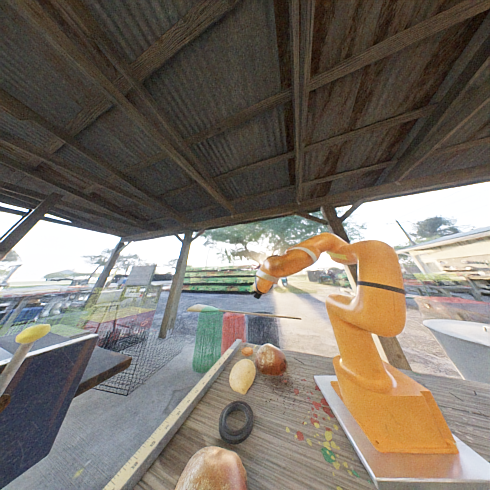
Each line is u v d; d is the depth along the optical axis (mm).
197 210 2645
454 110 1172
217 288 6614
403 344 1525
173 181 2024
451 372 1089
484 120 1232
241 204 2478
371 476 169
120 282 6430
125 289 4569
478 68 879
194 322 2417
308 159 1638
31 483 546
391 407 210
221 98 1152
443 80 1014
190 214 2858
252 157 1626
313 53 923
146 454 187
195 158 1579
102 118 1305
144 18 824
